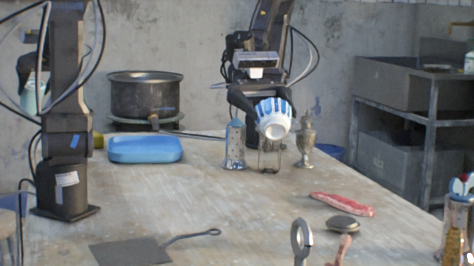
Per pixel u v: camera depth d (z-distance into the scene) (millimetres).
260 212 1125
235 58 1247
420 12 4387
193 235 965
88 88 3870
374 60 4231
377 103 3933
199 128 4136
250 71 1264
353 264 918
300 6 4180
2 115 3749
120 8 3834
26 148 3828
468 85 3725
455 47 3960
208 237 1002
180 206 1142
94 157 1453
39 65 967
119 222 1053
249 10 4080
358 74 4128
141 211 1109
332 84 4363
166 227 1038
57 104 1002
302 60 4260
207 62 4065
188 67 4033
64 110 1016
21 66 1331
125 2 3835
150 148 1545
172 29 3955
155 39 3935
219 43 4064
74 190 1049
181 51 3999
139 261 899
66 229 1013
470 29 3875
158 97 3509
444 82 3670
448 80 3676
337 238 1016
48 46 1298
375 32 4384
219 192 1230
